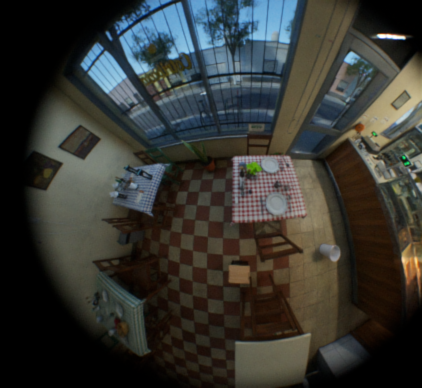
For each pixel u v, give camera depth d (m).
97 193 0.613
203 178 1.793
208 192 1.654
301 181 1.687
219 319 0.650
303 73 0.496
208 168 1.706
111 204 0.820
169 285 0.864
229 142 1.489
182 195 1.637
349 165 1.157
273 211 0.759
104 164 0.721
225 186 1.699
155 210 1.069
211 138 1.327
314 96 0.677
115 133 0.814
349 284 0.672
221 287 0.927
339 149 1.343
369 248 0.630
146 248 1.122
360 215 0.907
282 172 0.952
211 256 1.159
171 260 1.081
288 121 1.060
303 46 0.298
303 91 0.622
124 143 1.035
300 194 0.832
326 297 0.672
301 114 0.928
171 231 1.317
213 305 0.771
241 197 0.846
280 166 0.987
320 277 0.868
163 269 0.986
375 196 0.696
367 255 0.622
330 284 0.770
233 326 0.591
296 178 0.913
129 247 0.964
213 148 1.615
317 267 0.958
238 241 1.270
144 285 0.556
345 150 1.209
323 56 0.316
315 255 1.058
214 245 1.241
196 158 1.882
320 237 1.183
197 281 0.954
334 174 1.538
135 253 0.948
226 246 1.236
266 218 0.752
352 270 0.769
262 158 1.044
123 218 0.903
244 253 1.182
